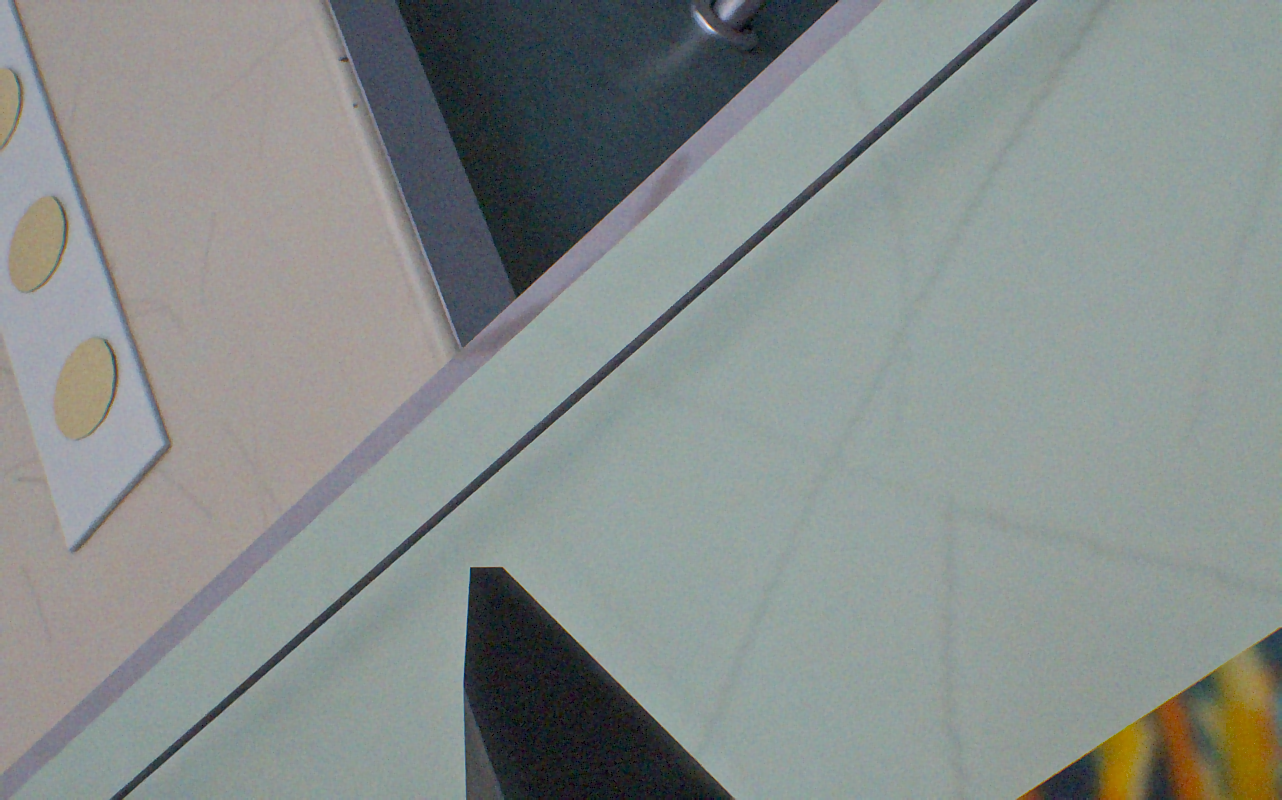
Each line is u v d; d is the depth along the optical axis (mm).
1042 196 186
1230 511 168
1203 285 174
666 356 212
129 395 469
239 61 470
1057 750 174
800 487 198
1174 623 170
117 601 459
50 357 493
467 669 113
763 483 201
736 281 208
